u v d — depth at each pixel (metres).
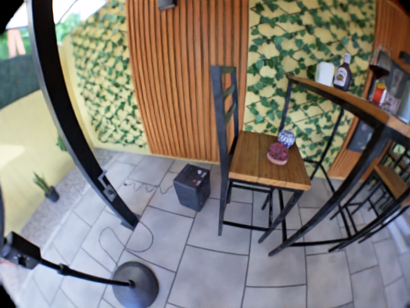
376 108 0.158
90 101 1.393
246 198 1.268
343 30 0.431
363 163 0.218
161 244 0.899
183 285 0.655
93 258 0.666
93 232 0.859
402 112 0.182
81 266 0.567
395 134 0.131
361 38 0.377
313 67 0.739
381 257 0.422
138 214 1.092
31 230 0.556
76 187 1.265
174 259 0.811
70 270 0.216
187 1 0.598
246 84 1.021
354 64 0.569
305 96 0.943
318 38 0.574
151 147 1.713
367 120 0.199
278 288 0.592
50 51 0.179
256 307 0.506
